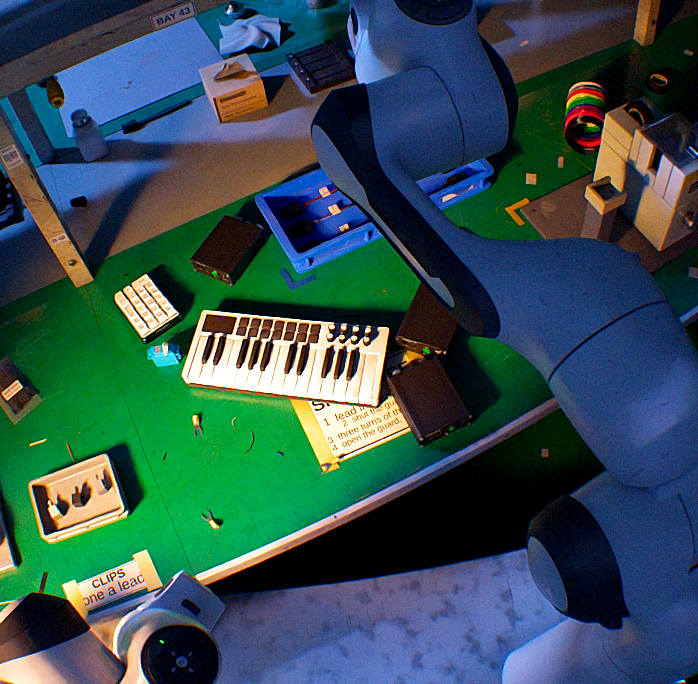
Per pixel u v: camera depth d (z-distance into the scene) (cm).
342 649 103.3
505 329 51.4
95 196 152.5
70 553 103.7
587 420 46.1
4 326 133.9
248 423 114.9
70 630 54.6
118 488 107.2
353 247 132.4
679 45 159.0
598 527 45.5
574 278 48.2
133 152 159.5
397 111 59.4
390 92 60.2
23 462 114.9
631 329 45.0
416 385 110.7
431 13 57.4
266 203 137.0
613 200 109.9
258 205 137.1
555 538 46.6
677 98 147.4
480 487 180.6
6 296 138.7
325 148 61.1
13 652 51.2
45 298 136.8
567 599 45.3
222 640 106.5
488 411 110.1
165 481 110.2
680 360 43.6
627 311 45.7
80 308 134.1
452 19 57.5
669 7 169.5
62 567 102.2
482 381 113.5
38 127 154.5
